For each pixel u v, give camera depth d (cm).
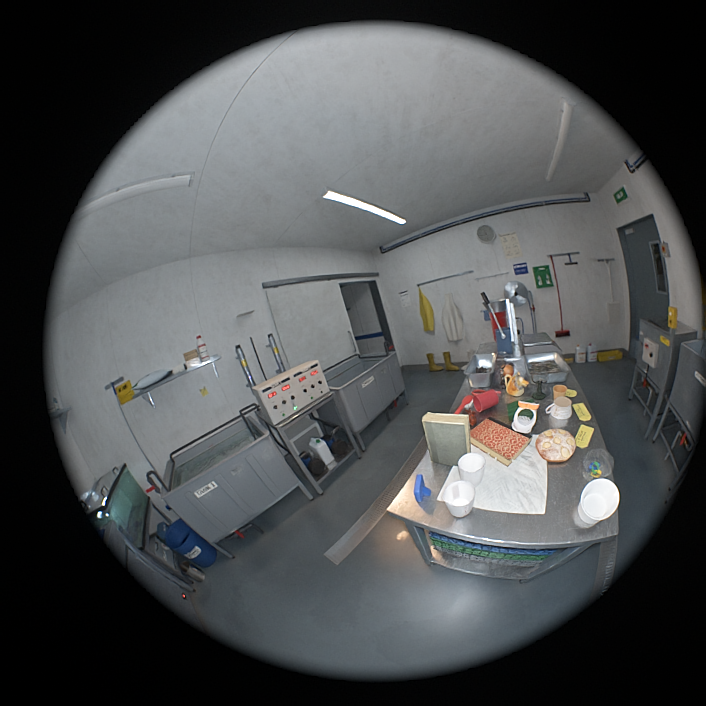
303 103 32.7
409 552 75.9
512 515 28.4
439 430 53.2
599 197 76.5
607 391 110.8
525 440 47.6
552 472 33.0
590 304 164.1
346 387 184.2
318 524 109.8
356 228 237.3
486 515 32.3
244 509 87.1
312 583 54.6
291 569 64.4
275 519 113.6
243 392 173.7
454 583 44.3
